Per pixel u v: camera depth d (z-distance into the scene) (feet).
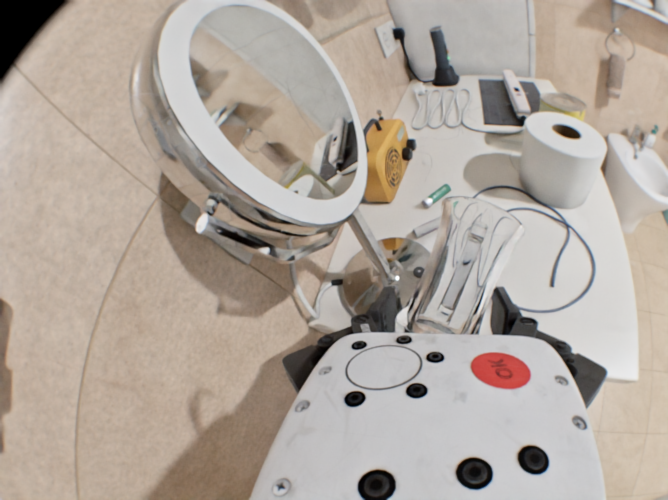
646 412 2.029
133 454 0.382
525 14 0.792
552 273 0.809
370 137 1.007
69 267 0.248
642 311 2.520
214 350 0.651
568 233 0.825
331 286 1.103
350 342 0.340
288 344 0.981
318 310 1.040
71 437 0.230
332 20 0.692
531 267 0.846
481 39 1.195
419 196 1.143
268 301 0.846
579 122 0.657
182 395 0.548
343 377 0.265
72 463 0.212
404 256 0.966
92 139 0.211
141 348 0.434
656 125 1.664
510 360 0.250
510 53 1.222
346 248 1.158
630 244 2.894
